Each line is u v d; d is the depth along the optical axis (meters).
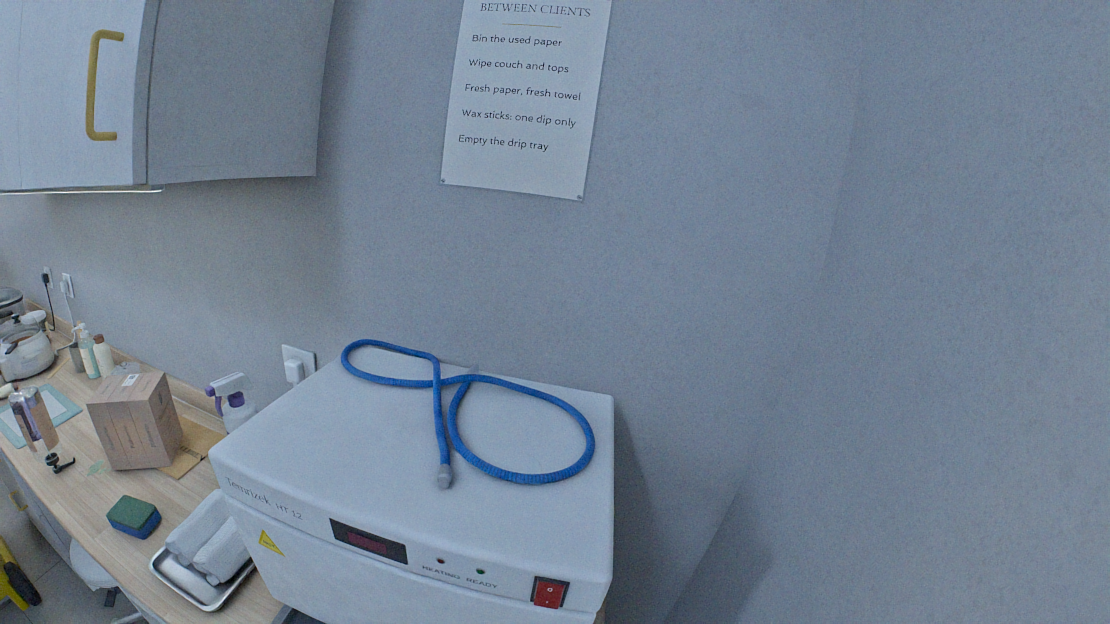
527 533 0.316
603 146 0.505
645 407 0.622
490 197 0.547
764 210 0.502
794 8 0.401
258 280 0.645
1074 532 0.104
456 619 0.330
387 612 0.348
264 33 0.366
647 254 0.545
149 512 0.444
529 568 0.286
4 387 0.487
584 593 0.288
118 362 0.804
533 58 0.474
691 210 0.517
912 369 0.306
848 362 0.420
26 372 0.579
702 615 0.629
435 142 0.529
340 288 0.625
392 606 0.341
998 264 0.210
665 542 0.717
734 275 0.537
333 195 0.573
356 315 0.637
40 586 0.584
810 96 0.440
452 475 0.370
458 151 0.528
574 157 0.513
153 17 0.214
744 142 0.477
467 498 0.344
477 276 0.587
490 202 0.549
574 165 0.516
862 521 0.324
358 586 0.338
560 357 0.612
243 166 0.411
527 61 0.476
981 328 0.225
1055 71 0.130
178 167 0.313
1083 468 0.111
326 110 0.529
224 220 0.615
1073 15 0.101
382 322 0.634
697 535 0.702
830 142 0.456
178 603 0.354
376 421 0.428
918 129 0.309
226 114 0.358
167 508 0.496
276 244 0.615
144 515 0.434
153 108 0.258
